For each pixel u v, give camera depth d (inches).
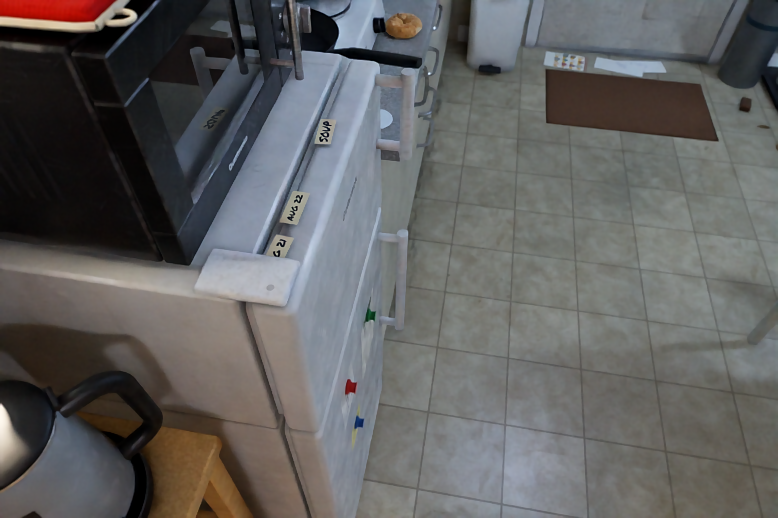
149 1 18.83
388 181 51.58
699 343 73.72
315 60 35.48
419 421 66.64
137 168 19.91
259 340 26.45
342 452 42.37
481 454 64.12
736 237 85.88
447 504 60.60
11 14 16.84
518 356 72.36
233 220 26.46
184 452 29.73
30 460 20.82
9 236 24.51
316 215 26.91
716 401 68.45
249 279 23.59
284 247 25.31
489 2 104.65
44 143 19.78
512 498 61.03
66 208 22.33
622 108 106.79
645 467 63.25
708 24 111.96
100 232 23.13
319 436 33.19
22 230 24.00
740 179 94.37
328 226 27.41
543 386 69.64
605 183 93.59
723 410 67.70
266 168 28.85
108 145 19.39
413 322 75.65
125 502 26.29
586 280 80.39
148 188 20.60
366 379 51.07
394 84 34.70
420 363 71.64
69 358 30.54
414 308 77.13
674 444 64.97
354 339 40.66
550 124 103.90
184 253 23.27
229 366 27.94
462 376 70.48
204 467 29.23
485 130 102.66
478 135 101.71
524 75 114.38
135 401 25.26
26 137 19.69
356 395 45.83
